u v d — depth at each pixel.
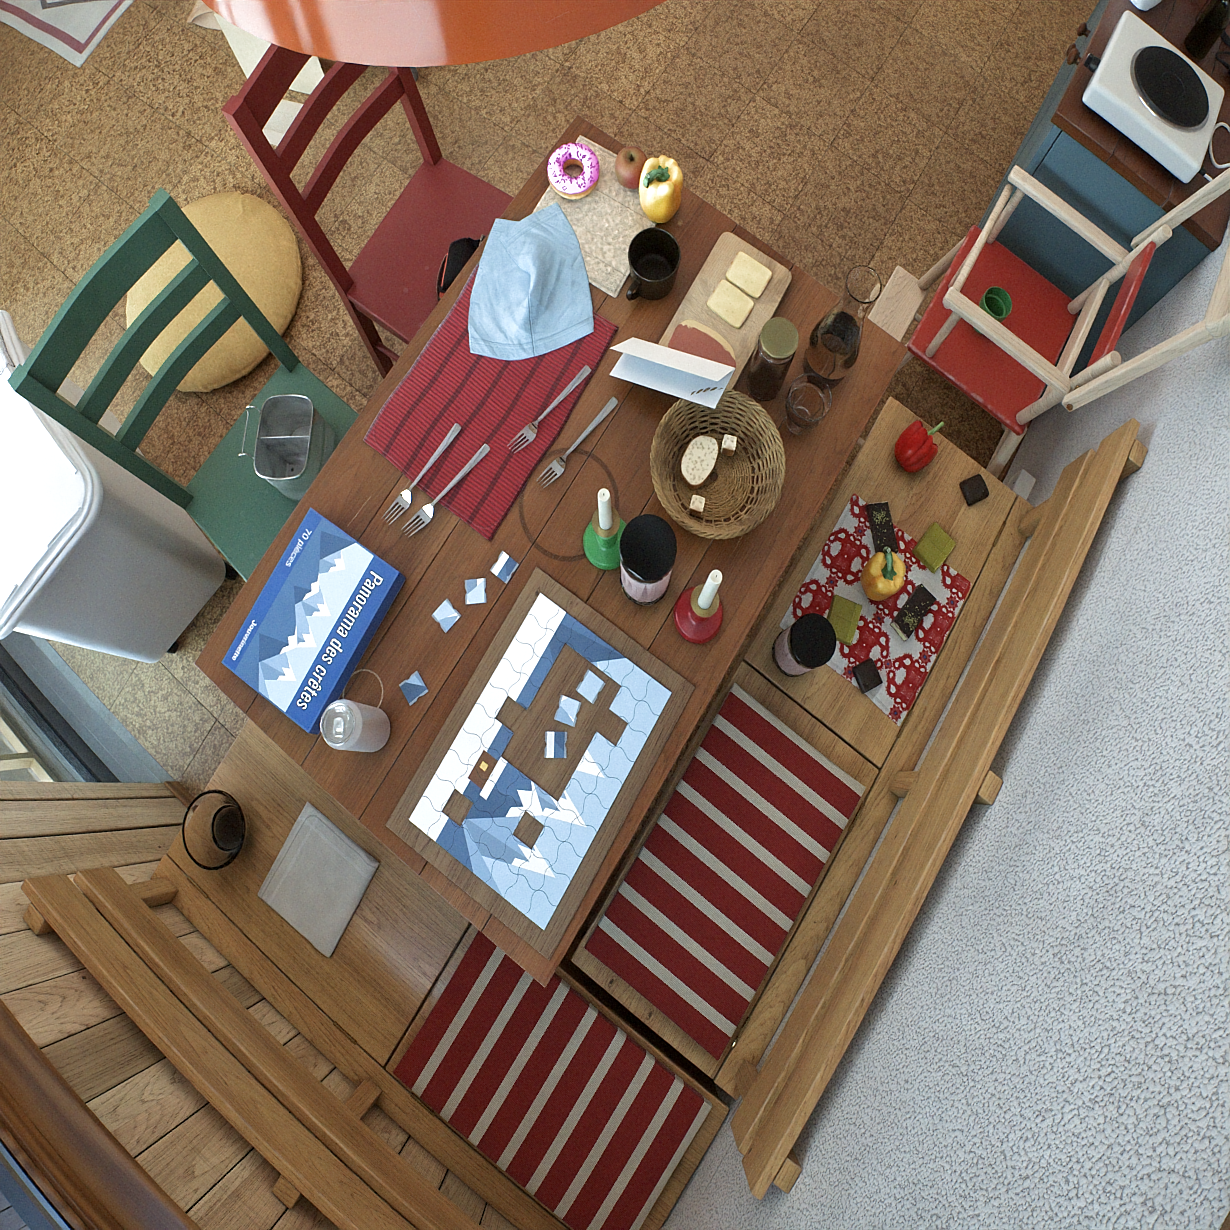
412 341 1.339
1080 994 0.694
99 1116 0.865
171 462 2.084
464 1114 1.341
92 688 1.967
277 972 1.418
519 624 1.246
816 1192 0.939
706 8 2.383
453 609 1.252
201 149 2.276
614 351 1.339
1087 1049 0.642
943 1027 0.895
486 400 1.318
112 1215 0.820
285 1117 1.081
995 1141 0.687
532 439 1.301
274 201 2.238
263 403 1.475
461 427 1.309
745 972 1.392
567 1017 1.379
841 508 1.595
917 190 2.264
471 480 1.291
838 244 2.224
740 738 1.470
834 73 2.341
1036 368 1.352
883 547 1.557
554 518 1.284
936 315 1.569
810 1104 1.022
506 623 1.247
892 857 1.227
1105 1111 0.577
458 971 1.394
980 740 1.147
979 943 0.927
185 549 1.715
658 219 1.346
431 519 1.281
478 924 1.166
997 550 1.583
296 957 1.424
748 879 1.423
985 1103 0.736
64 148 2.288
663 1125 1.343
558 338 1.338
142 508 1.571
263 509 1.588
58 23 2.397
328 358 2.143
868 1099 0.961
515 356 1.331
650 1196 1.321
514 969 1.393
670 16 2.375
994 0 2.421
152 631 1.768
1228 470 0.919
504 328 1.339
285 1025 1.385
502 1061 1.362
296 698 1.175
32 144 2.296
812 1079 1.038
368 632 1.209
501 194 1.728
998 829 1.045
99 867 1.340
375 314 1.671
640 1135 1.339
